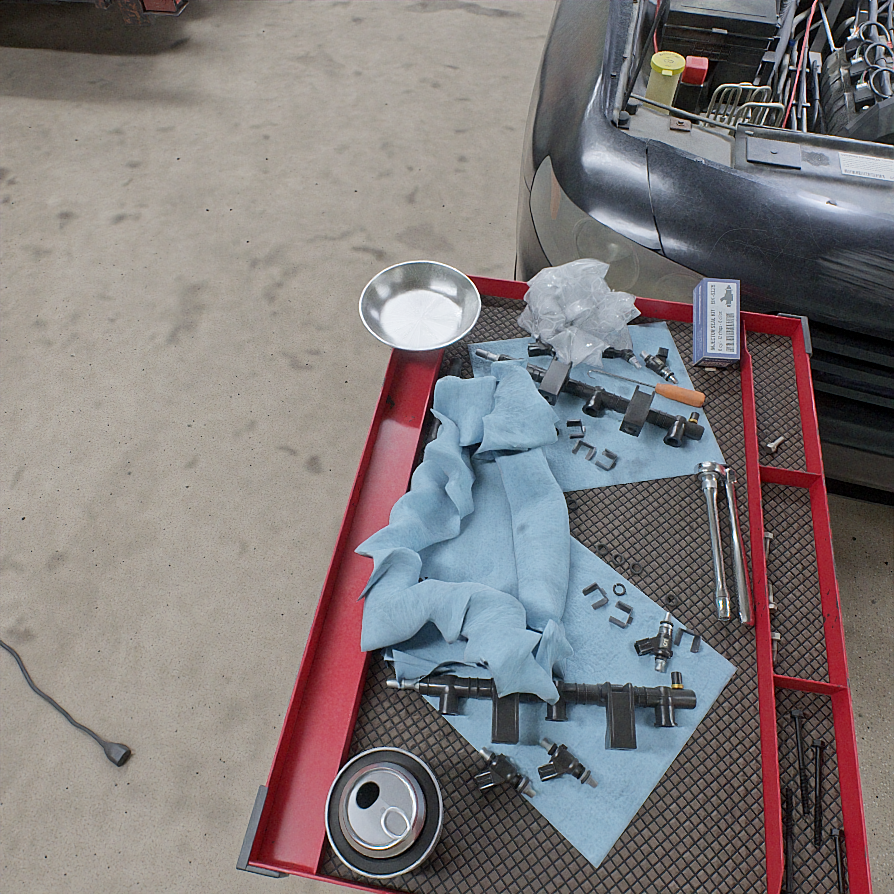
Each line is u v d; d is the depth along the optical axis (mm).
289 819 607
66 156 2473
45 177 2408
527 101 2658
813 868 584
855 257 1049
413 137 2529
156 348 1981
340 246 2211
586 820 604
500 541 747
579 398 853
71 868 1286
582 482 789
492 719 599
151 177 2405
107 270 2154
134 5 2337
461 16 3018
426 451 744
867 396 1163
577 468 799
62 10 3067
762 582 700
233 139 2524
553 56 1436
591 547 746
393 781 507
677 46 1444
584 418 837
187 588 1591
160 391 1897
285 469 1764
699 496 781
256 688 1470
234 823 1331
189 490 1730
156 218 2286
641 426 765
